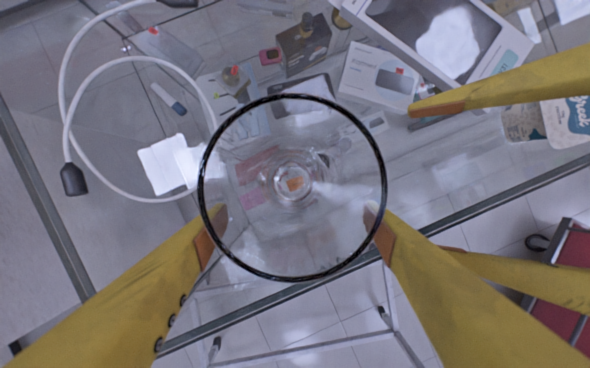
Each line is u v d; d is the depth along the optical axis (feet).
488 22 0.735
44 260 1.690
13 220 1.611
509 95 0.377
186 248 0.232
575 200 4.197
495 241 4.144
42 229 1.760
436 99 0.432
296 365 4.031
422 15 0.724
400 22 0.721
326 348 3.358
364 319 4.067
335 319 4.042
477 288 0.171
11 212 1.618
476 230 4.121
